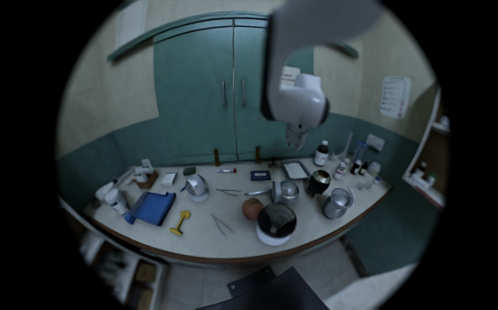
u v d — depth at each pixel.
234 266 0.665
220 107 0.508
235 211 0.375
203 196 0.417
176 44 0.293
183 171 0.547
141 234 0.206
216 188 0.482
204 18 0.239
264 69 0.144
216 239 0.270
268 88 0.184
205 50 0.349
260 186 0.499
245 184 0.512
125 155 0.543
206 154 0.624
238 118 0.550
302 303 0.100
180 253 0.202
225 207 0.390
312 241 0.249
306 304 0.095
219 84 0.451
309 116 0.208
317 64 0.459
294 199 0.356
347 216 0.295
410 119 0.205
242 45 0.364
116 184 0.359
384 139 0.425
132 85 0.342
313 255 0.694
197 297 0.337
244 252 0.238
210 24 0.270
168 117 0.478
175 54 0.322
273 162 0.623
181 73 0.383
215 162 0.659
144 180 0.398
